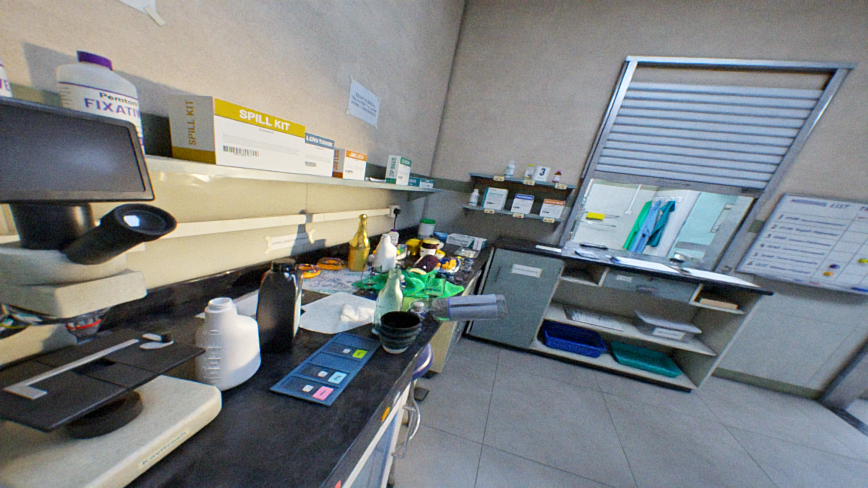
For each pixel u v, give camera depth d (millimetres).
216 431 374
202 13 563
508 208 1982
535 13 1640
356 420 420
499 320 1831
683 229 4144
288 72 775
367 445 487
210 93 618
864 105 1405
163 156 571
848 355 1710
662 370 1715
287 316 528
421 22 1323
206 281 714
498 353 1860
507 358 1817
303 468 342
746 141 1534
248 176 540
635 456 1215
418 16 1284
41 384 273
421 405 1333
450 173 2023
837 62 1355
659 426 1409
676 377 1728
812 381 1799
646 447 1270
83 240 228
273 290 525
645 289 1550
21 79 399
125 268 284
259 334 519
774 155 1528
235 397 431
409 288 909
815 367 1773
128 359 320
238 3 615
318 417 416
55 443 296
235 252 785
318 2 794
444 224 2135
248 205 778
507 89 1784
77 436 302
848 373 1703
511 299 1770
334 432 395
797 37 1399
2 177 211
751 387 1871
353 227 1307
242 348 433
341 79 964
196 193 648
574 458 1165
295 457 354
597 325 1753
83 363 305
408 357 588
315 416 417
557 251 1709
